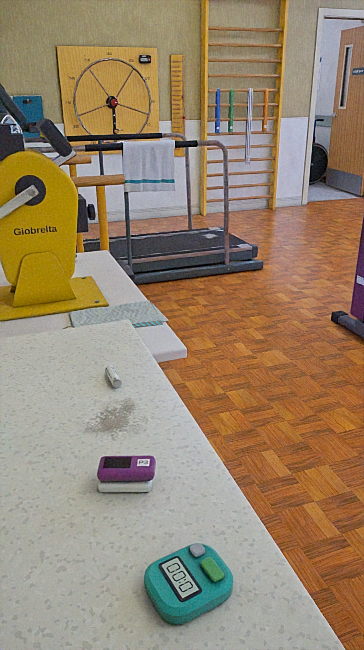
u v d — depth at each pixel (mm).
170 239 4344
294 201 6406
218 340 2954
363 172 6788
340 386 2484
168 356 1212
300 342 2923
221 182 5985
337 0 5642
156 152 3471
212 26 5198
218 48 5407
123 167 3439
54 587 461
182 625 427
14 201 1308
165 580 446
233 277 3957
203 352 2819
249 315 3281
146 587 448
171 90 5386
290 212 6070
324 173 7820
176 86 5382
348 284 3794
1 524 529
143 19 5060
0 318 1366
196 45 5321
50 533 518
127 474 558
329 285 3777
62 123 5169
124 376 803
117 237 4382
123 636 419
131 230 5334
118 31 5025
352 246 4721
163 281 3885
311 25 5650
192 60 5364
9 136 1290
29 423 691
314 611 438
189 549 476
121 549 499
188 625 427
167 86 5378
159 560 465
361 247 2788
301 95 5920
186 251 3980
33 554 494
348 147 7067
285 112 5933
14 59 4817
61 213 1388
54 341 919
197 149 5737
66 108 5102
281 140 6041
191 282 3860
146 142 3438
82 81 5058
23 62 4851
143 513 541
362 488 1845
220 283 3835
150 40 5154
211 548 479
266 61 5512
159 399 742
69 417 703
